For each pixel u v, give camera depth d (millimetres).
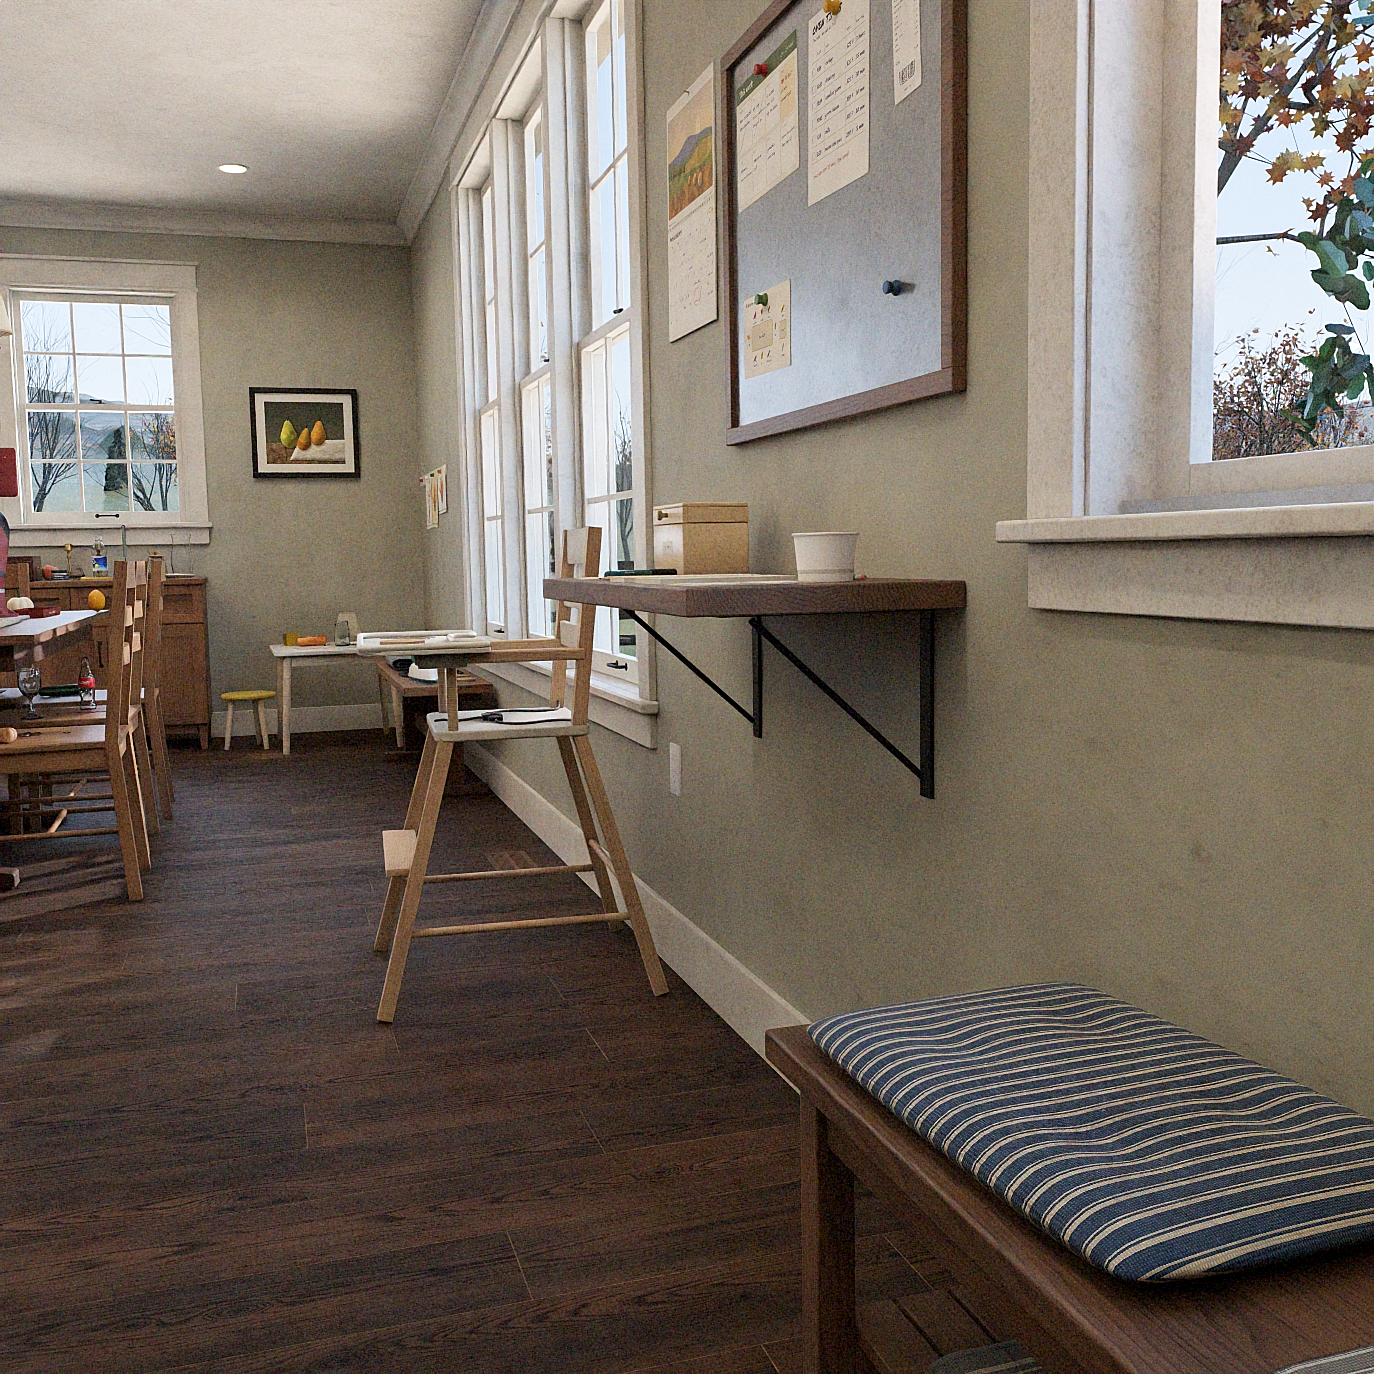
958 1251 1050
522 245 4719
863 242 1908
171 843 4433
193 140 5649
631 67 2963
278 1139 2153
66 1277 1749
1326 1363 741
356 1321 1635
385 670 5795
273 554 7108
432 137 5626
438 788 2734
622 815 3416
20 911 3601
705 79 2541
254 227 6916
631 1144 2111
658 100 2843
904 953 1914
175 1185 2001
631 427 3406
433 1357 1559
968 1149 1009
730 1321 1620
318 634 7214
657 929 3099
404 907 2701
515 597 4819
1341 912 1125
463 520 5693
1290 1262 904
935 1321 1338
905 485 1845
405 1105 2277
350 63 4804
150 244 6799
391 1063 2468
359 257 7112
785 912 2354
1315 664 1140
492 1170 2030
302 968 3051
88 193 6427
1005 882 1641
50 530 6756
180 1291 1710
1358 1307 849
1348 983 1122
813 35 2037
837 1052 1218
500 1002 2793
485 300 5562
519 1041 2567
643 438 3009
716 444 2590
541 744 4386
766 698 2395
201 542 6978
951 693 1748
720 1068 2414
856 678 2027
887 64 1812
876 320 1880
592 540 2779
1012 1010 1268
